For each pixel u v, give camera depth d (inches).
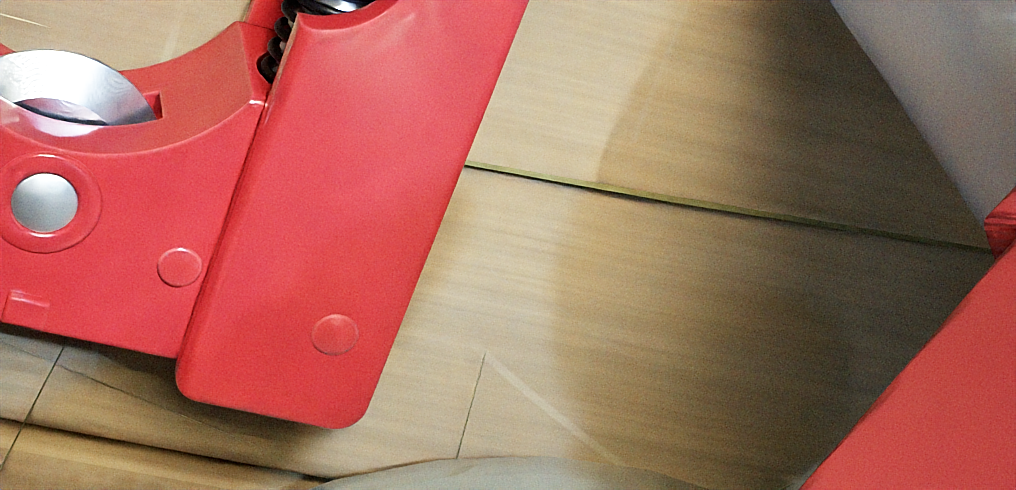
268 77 7.29
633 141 8.16
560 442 8.74
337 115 7.09
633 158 8.20
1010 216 3.84
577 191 8.23
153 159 7.19
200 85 7.41
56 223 7.23
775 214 8.36
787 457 8.93
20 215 7.20
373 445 8.62
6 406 8.32
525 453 8.74
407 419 8.59
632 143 8.17
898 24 6.62
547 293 8.41
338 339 7.48
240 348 7.44
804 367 8.74
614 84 8.04
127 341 7.49
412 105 7.11
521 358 8.53
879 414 3.49
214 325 7.39
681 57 8.03
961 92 6.18
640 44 7.98
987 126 6.01
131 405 8.39
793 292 8.57
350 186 7.22
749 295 8.54
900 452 3.40
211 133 7.18
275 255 7.30
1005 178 5.92
